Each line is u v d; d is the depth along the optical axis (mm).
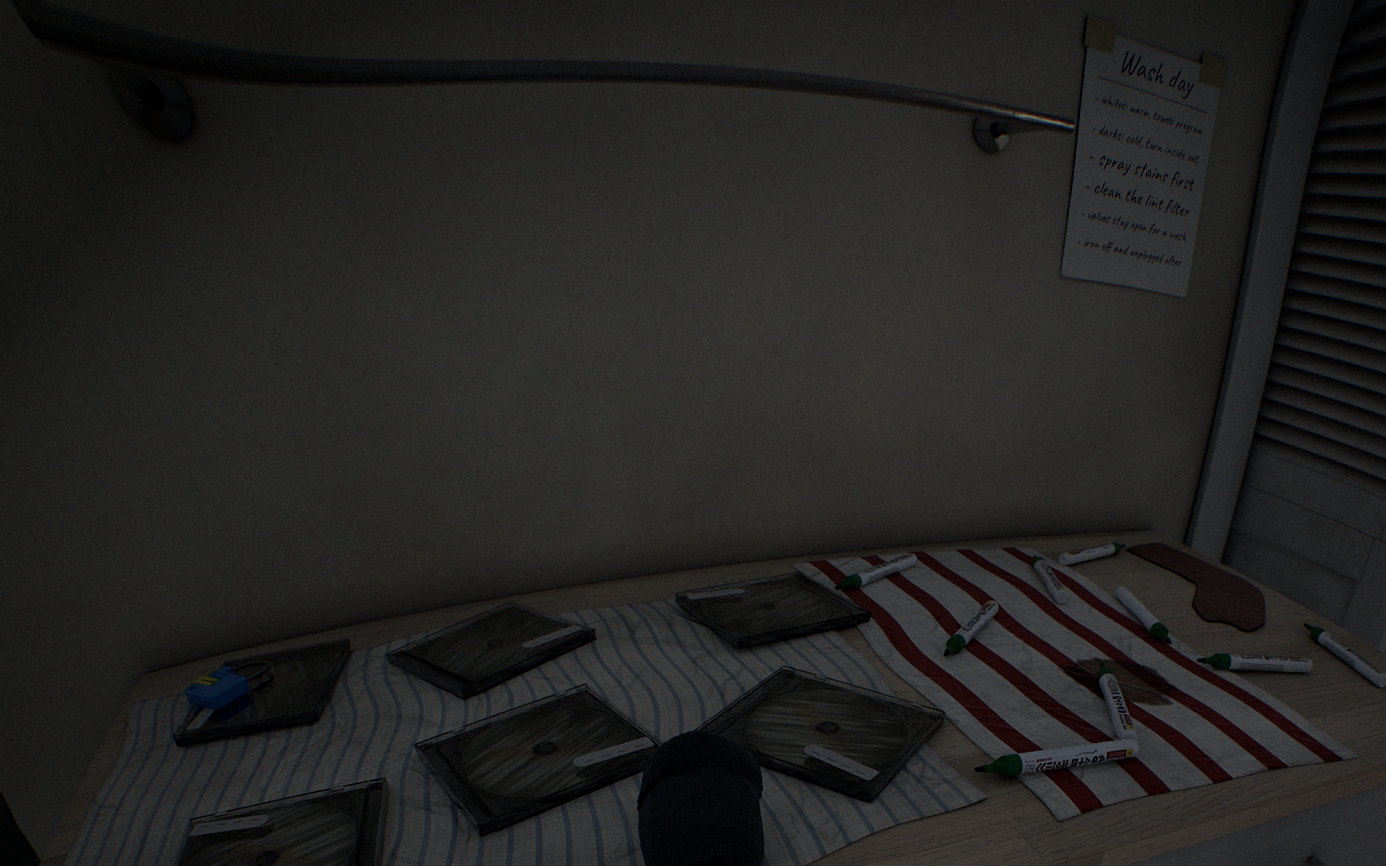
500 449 709
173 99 435
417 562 741
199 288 513
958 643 699
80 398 518
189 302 516
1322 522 973
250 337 555
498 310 630
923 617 768
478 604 779
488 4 471
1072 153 705
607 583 822
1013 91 645
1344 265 810
